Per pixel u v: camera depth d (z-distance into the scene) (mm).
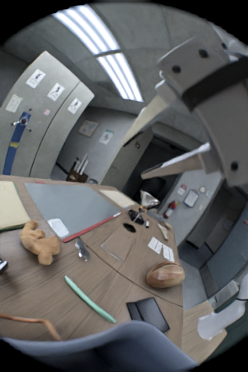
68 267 185
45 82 686
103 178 1563
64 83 898
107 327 87
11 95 452
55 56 637
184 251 2444
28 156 1195
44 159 1479
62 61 824
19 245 145
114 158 1498
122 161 1740
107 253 297
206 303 304
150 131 1930
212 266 1402
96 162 2736
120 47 510
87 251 252
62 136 1524
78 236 299
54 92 900
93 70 1113
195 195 1845
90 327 77
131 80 1170
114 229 449
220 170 65
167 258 417
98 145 2731
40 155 1374
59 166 3326
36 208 280
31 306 60
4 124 617
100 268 231
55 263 174
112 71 1059
